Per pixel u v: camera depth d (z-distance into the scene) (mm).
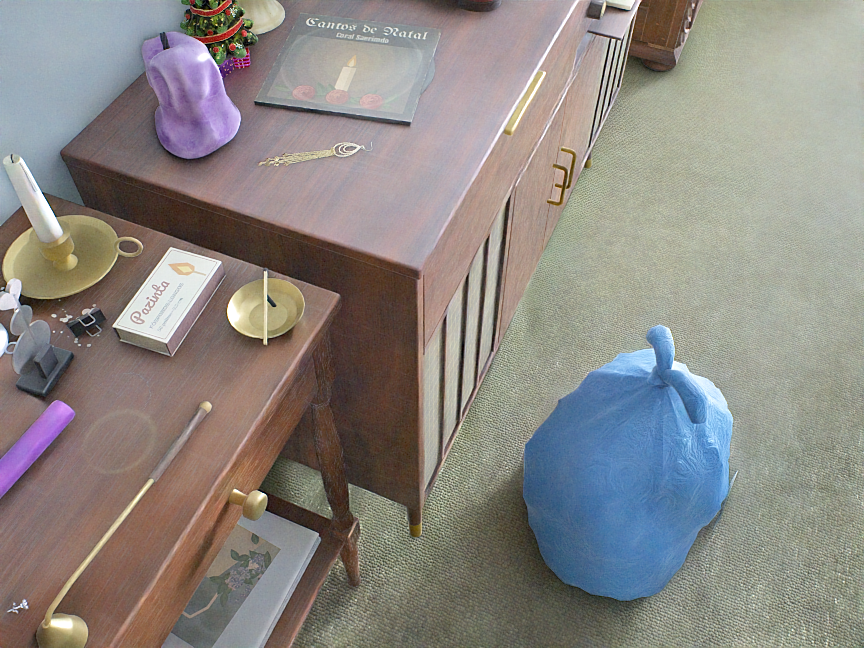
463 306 1089
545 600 1369
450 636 1333
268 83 968
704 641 1329
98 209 967
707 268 1813
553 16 1063
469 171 885
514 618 1351
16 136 863
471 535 1437
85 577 636
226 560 1166
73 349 767
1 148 850
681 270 1809
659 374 1153
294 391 808
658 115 2130
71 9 877
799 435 1559
